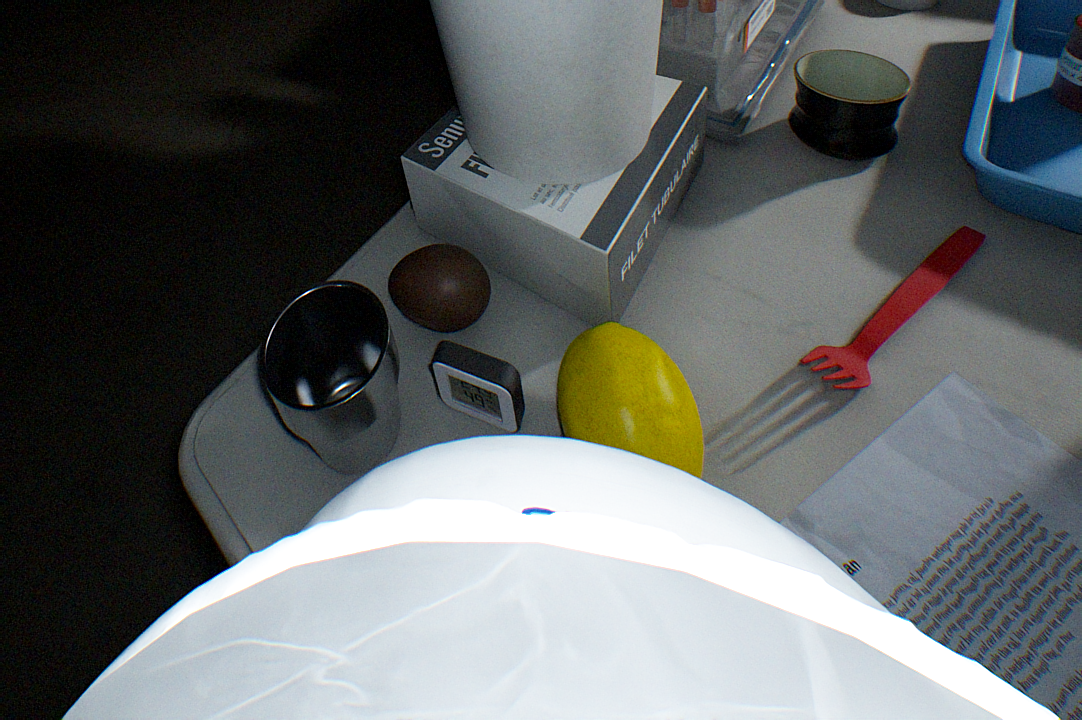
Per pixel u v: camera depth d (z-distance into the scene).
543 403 0.374
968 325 0.363
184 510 1.009
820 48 0.627
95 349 1.336
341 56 2.304
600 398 0.309
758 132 0.539
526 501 0.054
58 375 1.296
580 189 0.415
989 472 0.300
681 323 0.400
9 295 1.539
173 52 2.655
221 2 3.079
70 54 2.879
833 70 0.520
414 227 0.524
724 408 0.351
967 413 0.324
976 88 0.532
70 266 1.587
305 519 0.345
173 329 1.340
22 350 1.375
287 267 1.431
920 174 0.465
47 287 1.536
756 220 0.459
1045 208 0.399
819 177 0.482
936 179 0.458
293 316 0.375
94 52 2.840
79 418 1.197
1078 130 0.466
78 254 1.622
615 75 0.375
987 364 0.343
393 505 0.058
